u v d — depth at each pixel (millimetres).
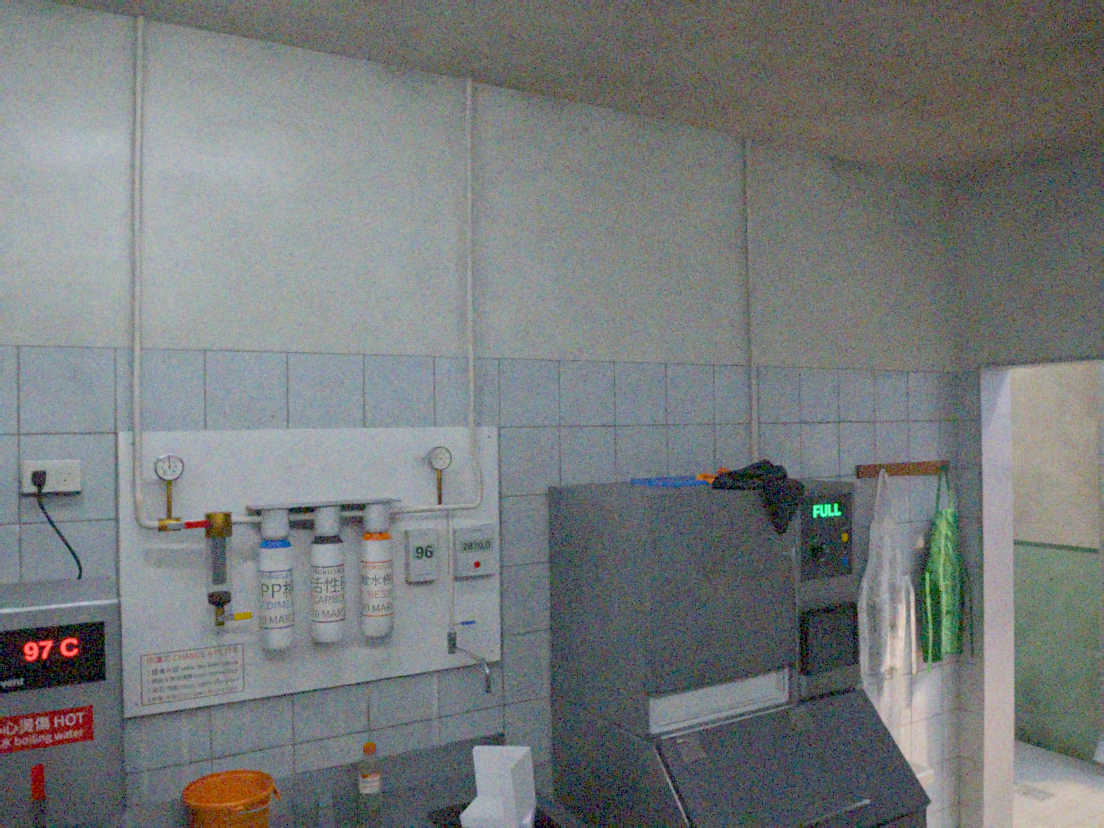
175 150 2114
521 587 2577
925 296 3553
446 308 2474
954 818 3599
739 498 2322
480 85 2541
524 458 2591
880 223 3421
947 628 3511
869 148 3191
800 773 2221
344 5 2046
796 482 2429
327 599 2166
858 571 3315
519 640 2570
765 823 2079
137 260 2027
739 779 2142
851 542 2537
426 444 2418
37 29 1961
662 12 2109
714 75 2504
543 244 2639
